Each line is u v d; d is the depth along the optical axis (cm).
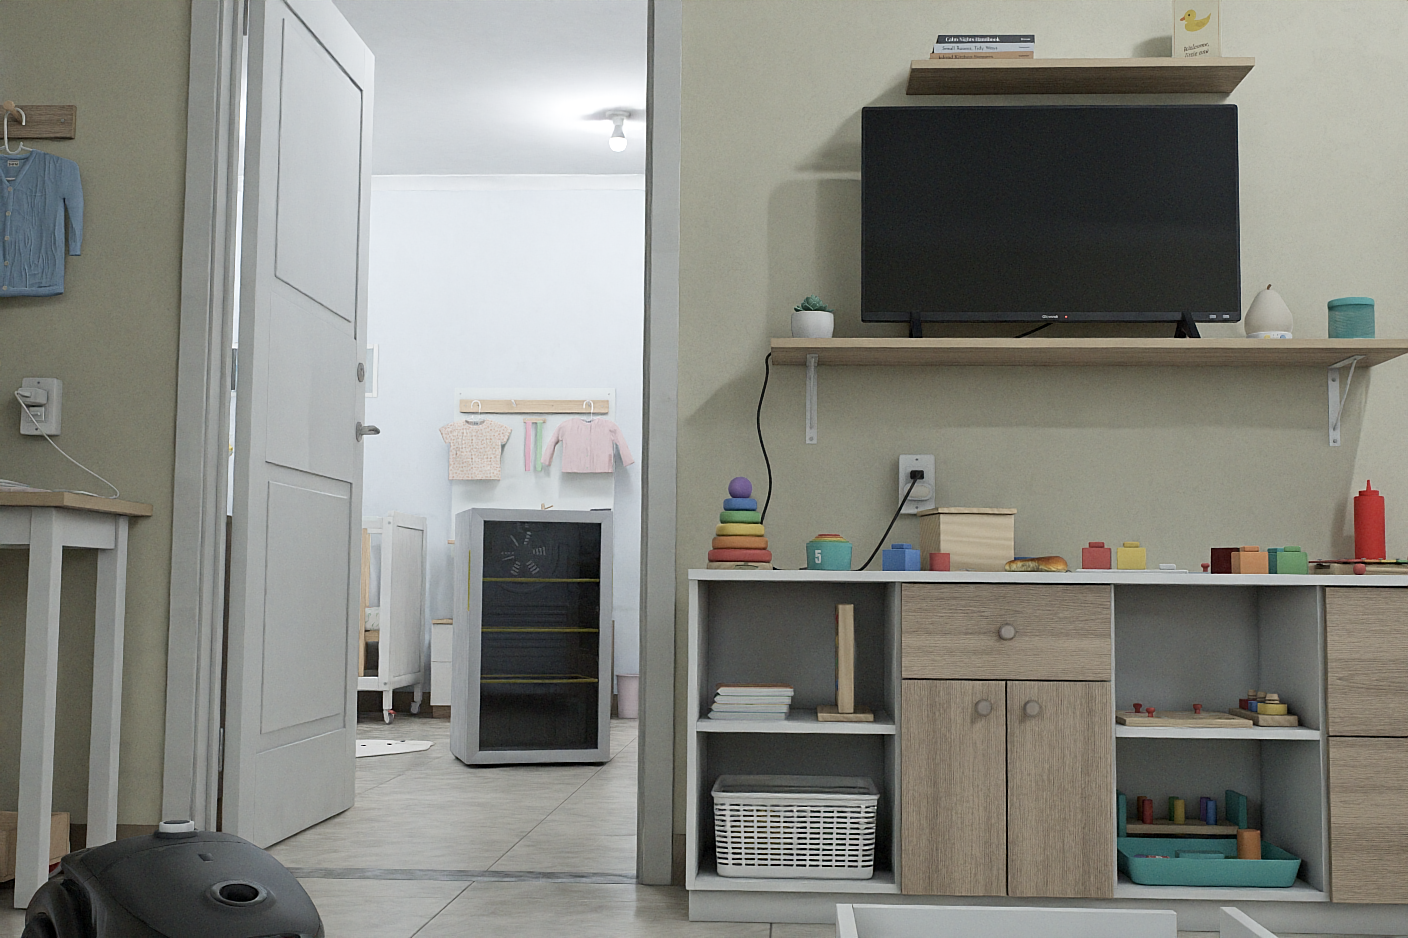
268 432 354.5
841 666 287.3
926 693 279.3
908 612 280.6
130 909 181.6
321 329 393.6
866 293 312.3
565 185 780.0
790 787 311.8
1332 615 276.9
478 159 750.8
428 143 724.8
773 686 292.4
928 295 311.6
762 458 324.3
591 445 758.4
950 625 280.1
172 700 325.3
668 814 318.3
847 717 286.3
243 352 344.7
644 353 332.7
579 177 776.6
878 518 322.1
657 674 320.6
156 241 334.5
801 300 326.5
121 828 324.1
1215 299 308.7
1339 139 323.5
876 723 283.6
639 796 325.4
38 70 338.9
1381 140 323.1
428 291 780.8
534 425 768.9
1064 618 279.2
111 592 320.1
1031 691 278.4
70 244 330.1
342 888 311.0
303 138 379.1
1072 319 309.8
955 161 313.5
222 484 335.2
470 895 305.1
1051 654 278.8
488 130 703.5
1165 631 315.8
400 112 678.3
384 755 563.8
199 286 332.0
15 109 332.6
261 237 349.2
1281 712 285.7
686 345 327.0
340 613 411.9
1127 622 316.3
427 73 626.9
